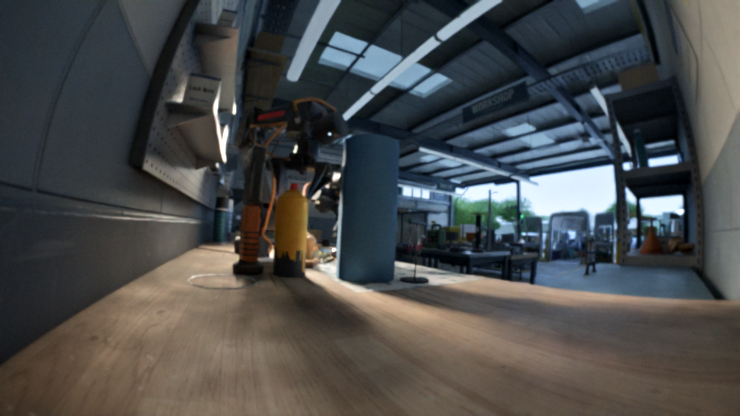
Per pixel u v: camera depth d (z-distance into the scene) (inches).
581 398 3.75
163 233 15.94
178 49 11.61
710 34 5.32
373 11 124.56
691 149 22.41
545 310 10.86
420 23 132.32
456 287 17.55
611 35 99.56
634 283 17.90
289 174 158.23
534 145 325.16
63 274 4.14
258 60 62.31
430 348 7.58
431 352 7.27
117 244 8.40
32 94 2.35
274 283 15.77
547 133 267.99
